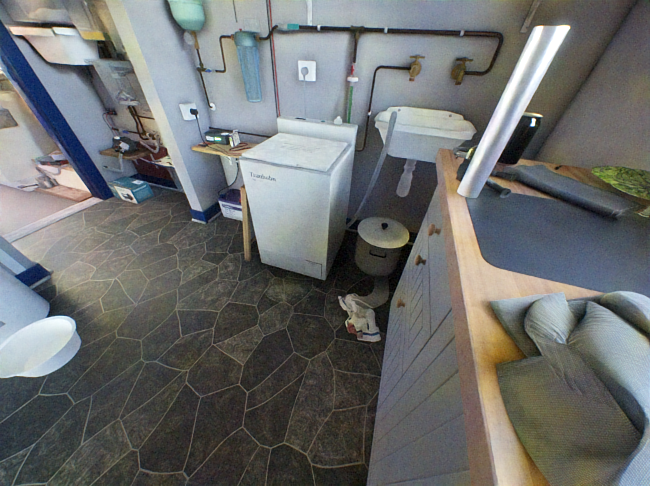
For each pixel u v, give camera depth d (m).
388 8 0.997
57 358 0.943
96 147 1.850
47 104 1.538
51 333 1.052
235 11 1.176
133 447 0.797
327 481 0.755
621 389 0.157
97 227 1.702
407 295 0.778
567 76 0.957
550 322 0.216
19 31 1.298
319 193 0.993
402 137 1.079
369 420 0.884
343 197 1.290
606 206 0.418
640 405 0.146
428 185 1.418
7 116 1.761
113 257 1.478
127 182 1.960
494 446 0.167
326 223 1.087
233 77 1.382
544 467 0.154
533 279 0.295
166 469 0.760
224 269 1.441
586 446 0.161
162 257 1.497
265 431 0.846
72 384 0.933
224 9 1.185
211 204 1.817
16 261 1.208
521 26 0.913
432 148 1.080
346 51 1.135
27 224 1.693
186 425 0.849
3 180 1.935
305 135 1.235
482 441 0.174
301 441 0.829
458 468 0.247
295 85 1.303
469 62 1.023
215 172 1.777
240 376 0.982
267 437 0.833
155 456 0.783
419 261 0.626
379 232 1.340
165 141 1.429
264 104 1.425
